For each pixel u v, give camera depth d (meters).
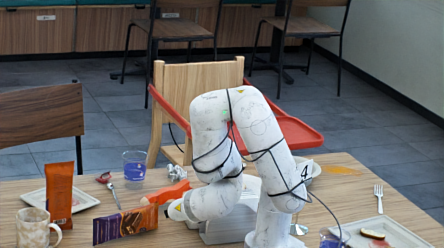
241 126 1.698
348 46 6.208
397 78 5.655
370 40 5.930
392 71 5.704
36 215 1.973
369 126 5.141
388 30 5.714
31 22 5.613
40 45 5.701
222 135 1.794
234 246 2.077
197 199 1.868
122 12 5.847
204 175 1.817
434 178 4.463
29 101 2.823
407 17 5.498
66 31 5.737
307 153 4.640
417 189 4.307
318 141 2.723
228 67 3.108
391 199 2.417
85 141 4.512
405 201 2.412
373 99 5.652
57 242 1.928
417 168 4.575
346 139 4.896
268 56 6.399
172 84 3.026
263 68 5.966
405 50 5.547
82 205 2.188
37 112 2.850
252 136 1.693
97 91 5.291
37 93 2.836
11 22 5.557
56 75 5.519
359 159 4.624
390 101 5.646
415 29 5.426
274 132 1.698
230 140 1.874
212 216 1.862
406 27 5.517
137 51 6.061
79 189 2.297
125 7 5.842
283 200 1.757
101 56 5.965
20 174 4.046
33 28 5.635
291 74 6.019
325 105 5.439
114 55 6.001
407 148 4.848
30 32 5.637
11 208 2.151
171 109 2.848
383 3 5.746
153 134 3.057
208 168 1.808
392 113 5.414
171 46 6.097
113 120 4.843
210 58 6.205
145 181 2.386
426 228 2.257
